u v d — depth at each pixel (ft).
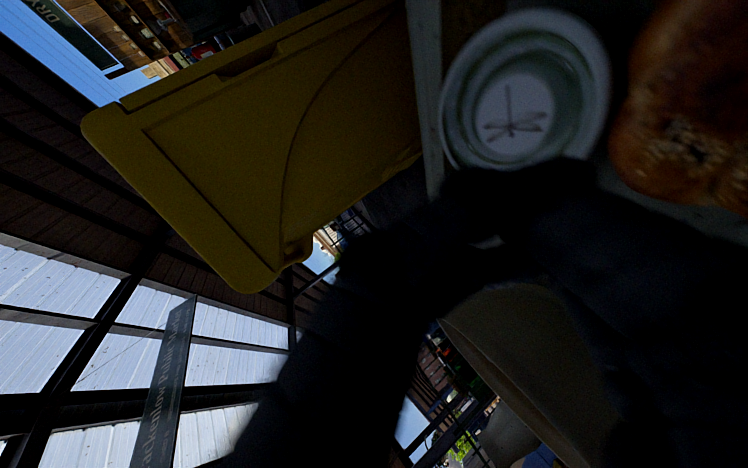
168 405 6.314
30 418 7.769
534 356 0.439
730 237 0.266
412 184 5.991
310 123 2.164
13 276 9.068
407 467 25.705
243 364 17.339
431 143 0.640
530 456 4.347
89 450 8.311
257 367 18.486
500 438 1.692
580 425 0.375
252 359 18.422
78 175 13.194
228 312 18.597
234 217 1.953
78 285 10.754
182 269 16.619
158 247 14.706
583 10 0.248
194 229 1.830
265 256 2.031
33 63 13.561
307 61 2.086
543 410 0.383
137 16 8.476
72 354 9.432
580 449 0.359
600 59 0.218
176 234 17.641
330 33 2.091
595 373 0.417
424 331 0.239
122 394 9.921
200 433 11.758
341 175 2.261
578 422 0.377
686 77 0.171
